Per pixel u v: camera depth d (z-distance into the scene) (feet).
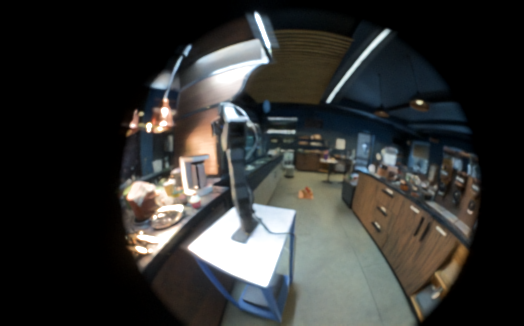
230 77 2.336
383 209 4.467
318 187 12.342
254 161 6.660
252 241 1.455
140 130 2.032
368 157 19.995
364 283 3.025
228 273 0.978
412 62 1.864
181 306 0.524
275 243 1.480
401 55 1.907
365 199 6.107
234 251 1.233
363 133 18.582
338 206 8.669
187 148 3.018
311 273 3.634
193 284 1.079
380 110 5.627
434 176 11.242
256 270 1.049
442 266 1.219
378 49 2.422
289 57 3.935
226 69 2.164
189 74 1.774
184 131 2.793
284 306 2.146
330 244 5.083
